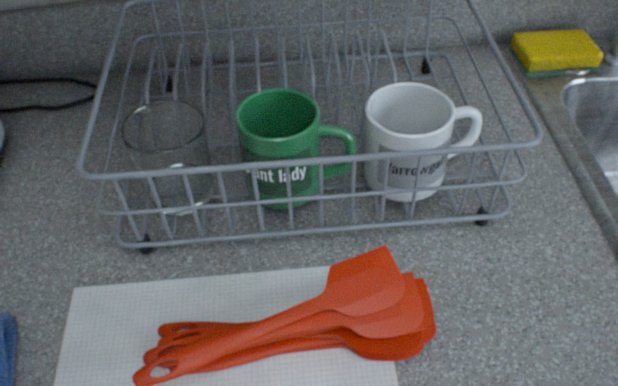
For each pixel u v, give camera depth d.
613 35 0.875
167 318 0.563
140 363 0.531
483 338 0.541
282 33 0.828
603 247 0.610
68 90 0.816
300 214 0.650
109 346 0.543
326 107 0.778
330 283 0.512
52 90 0.817
